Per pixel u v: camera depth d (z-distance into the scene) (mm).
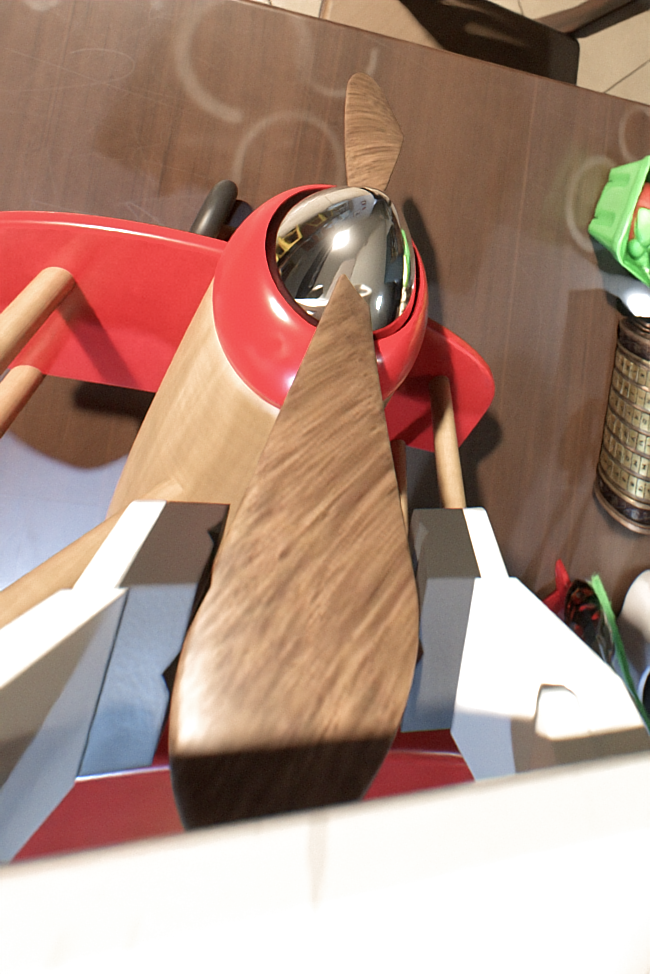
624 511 297
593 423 337
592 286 339
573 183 333
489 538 77
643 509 295
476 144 294
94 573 55
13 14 189
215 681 54
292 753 52
